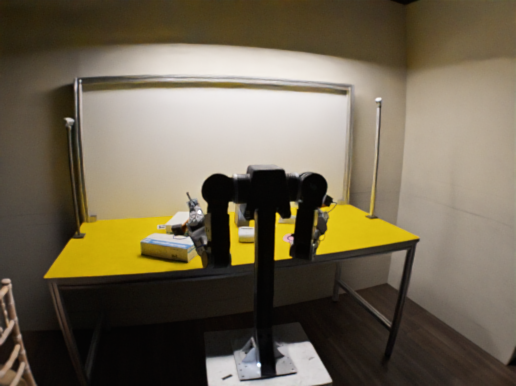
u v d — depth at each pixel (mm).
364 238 1536
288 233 1619
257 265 1037
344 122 2090
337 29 1995
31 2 1385
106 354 1698
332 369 1646
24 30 1417
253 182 941
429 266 2162
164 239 1335
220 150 1899
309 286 2388
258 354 1075
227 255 952
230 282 2172
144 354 1741
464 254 1844
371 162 2310
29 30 1427
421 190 2227
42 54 1491
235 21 1790
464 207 1842
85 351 1695
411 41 2134
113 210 1793
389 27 2112
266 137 1961
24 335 1729
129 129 1720
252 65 1886
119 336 1889
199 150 1863
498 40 1421
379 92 2202
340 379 1560
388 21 2098
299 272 2328
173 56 1734
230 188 948
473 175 1757
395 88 2239
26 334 1744
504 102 1472
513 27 1296
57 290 1078
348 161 2119
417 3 1986
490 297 1621
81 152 1632
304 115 1998
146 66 1701
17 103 1507
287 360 1131
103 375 1517
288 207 979
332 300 2409
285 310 2285
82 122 1627
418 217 2271
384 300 2365
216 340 1265
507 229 1522
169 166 1834
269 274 1065
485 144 1646
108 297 1929
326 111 2035
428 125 2102
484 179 1676
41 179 1649
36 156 1612
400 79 2236
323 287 2433
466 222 1828
